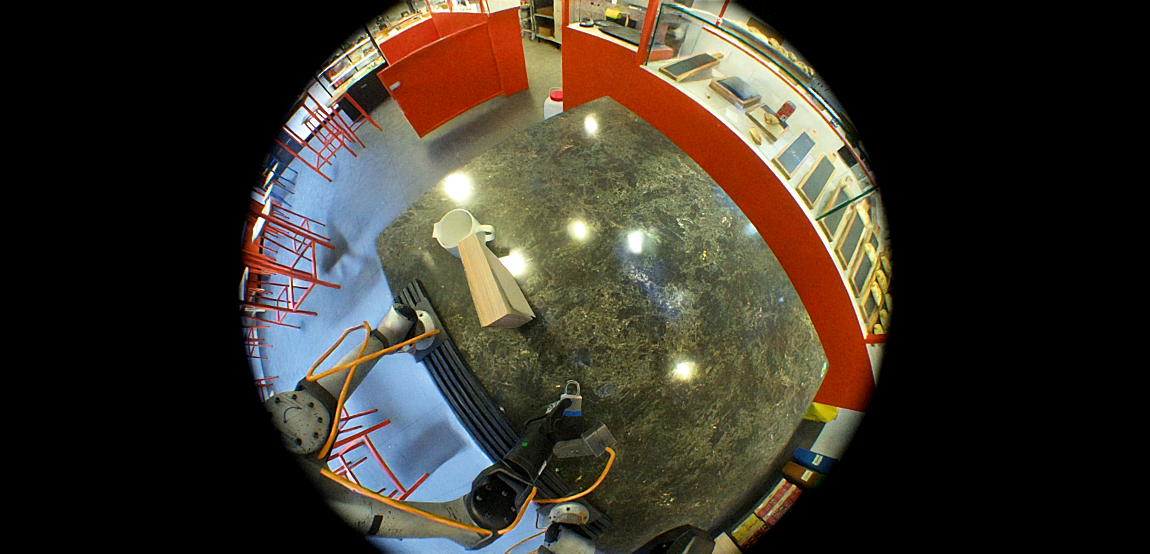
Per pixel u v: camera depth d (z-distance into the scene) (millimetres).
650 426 465
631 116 698
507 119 1690
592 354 510
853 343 422
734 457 424
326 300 1308
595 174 625
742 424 449
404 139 1703
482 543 117
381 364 1204
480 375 497
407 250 575
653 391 486
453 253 483
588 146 653
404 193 1521
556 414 362
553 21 1951
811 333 501
